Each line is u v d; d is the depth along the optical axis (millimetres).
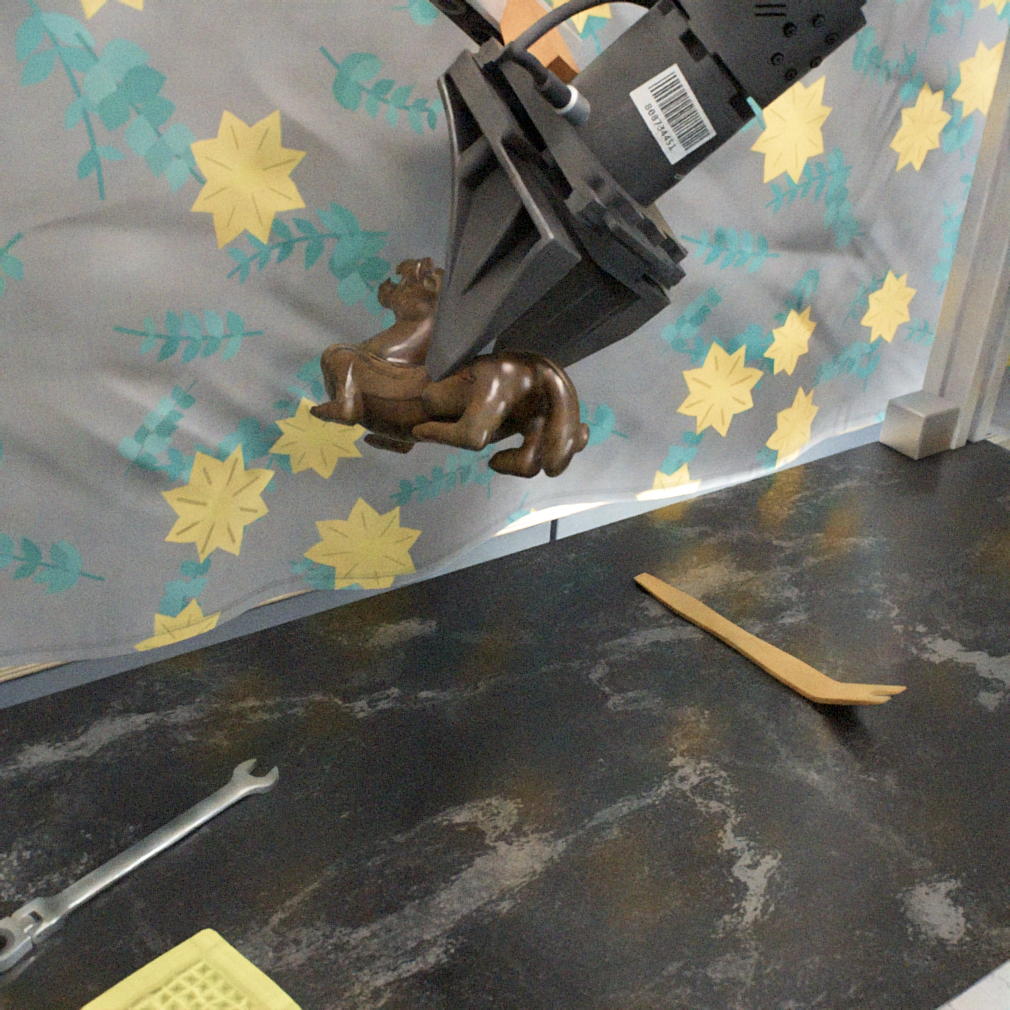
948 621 680
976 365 847
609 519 899
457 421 466
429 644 640
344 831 517
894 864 513
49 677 690
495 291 454
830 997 451
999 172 804
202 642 739
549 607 676
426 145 578
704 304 737
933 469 851
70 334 533
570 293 491
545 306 496
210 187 541
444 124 580
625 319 482
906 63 758
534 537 862
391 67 551
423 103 567
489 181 464
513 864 504
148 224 526
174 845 505
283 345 604
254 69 534
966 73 798
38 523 572
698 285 728
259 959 456
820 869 508
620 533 753
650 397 756
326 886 489
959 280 841
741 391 785
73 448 558
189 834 511
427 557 694
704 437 788
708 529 762
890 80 753
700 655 642
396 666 622
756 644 647
